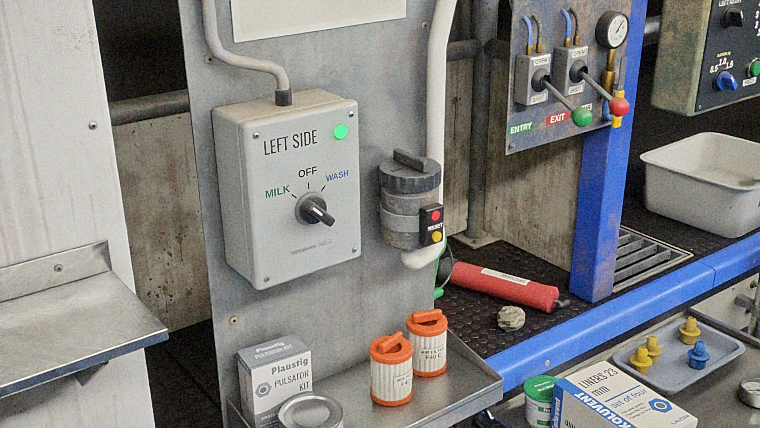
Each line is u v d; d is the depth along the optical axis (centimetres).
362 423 118.3
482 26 187.9
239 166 98.9
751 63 165.8
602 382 142.8
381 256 127.6
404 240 117.4
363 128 117.3
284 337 118.4
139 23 269.0
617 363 164.6
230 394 118.4
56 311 89.7
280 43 104.8
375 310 130.7
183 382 155.1
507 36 371.6
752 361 170.3
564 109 151.5
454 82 190.5
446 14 115.1
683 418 133.8
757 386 159.0
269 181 99.0
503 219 201.7
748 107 315.6
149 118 147.5
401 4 114.0
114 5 262.4
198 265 164.7
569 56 142.2
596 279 177.8
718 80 160.2
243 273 106.1
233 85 102.7
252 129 95.3
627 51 158.8
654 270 195.2
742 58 164.4
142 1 267.3
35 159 89.3
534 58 137.1
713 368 162.9
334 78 111.6
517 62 139.2
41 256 93.2
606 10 149.6
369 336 131.7
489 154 199.9
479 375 128.9
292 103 102.9
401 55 117.2
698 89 159.1
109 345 83.4
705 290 185.8
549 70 140.3
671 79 162.0
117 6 263.1
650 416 134.3
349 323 128.1
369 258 126.2
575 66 143.0
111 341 84.1
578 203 175.8
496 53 186.8
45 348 83.0
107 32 263.8
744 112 309.8
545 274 193.1
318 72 109.7
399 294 132.8
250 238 101.0
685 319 179.8
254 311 116.1
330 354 127.8
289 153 99.4
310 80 109.3
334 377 128.8
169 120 150.9
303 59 107.6
